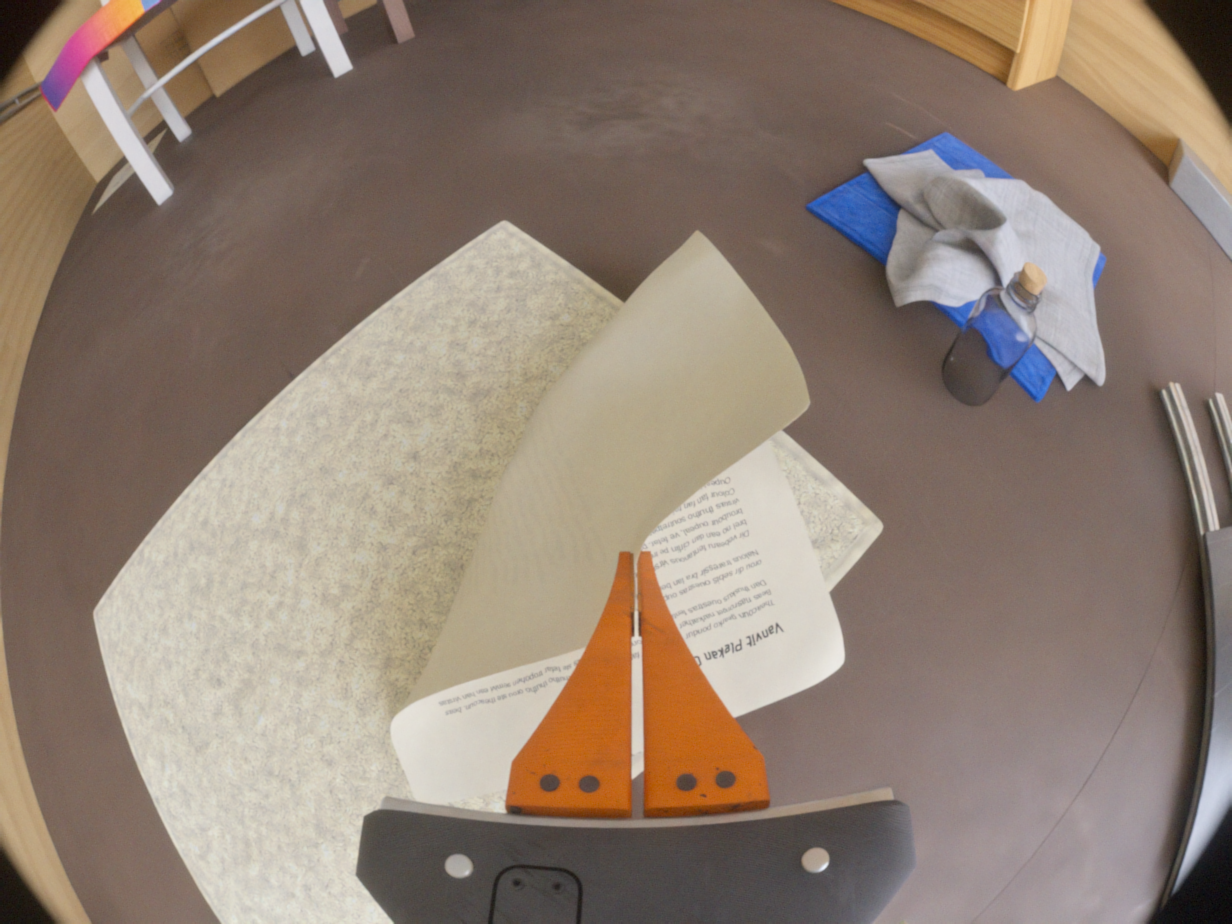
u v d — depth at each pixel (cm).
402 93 54.4
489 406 29.9
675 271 24.4
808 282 31.7
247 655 25.2
